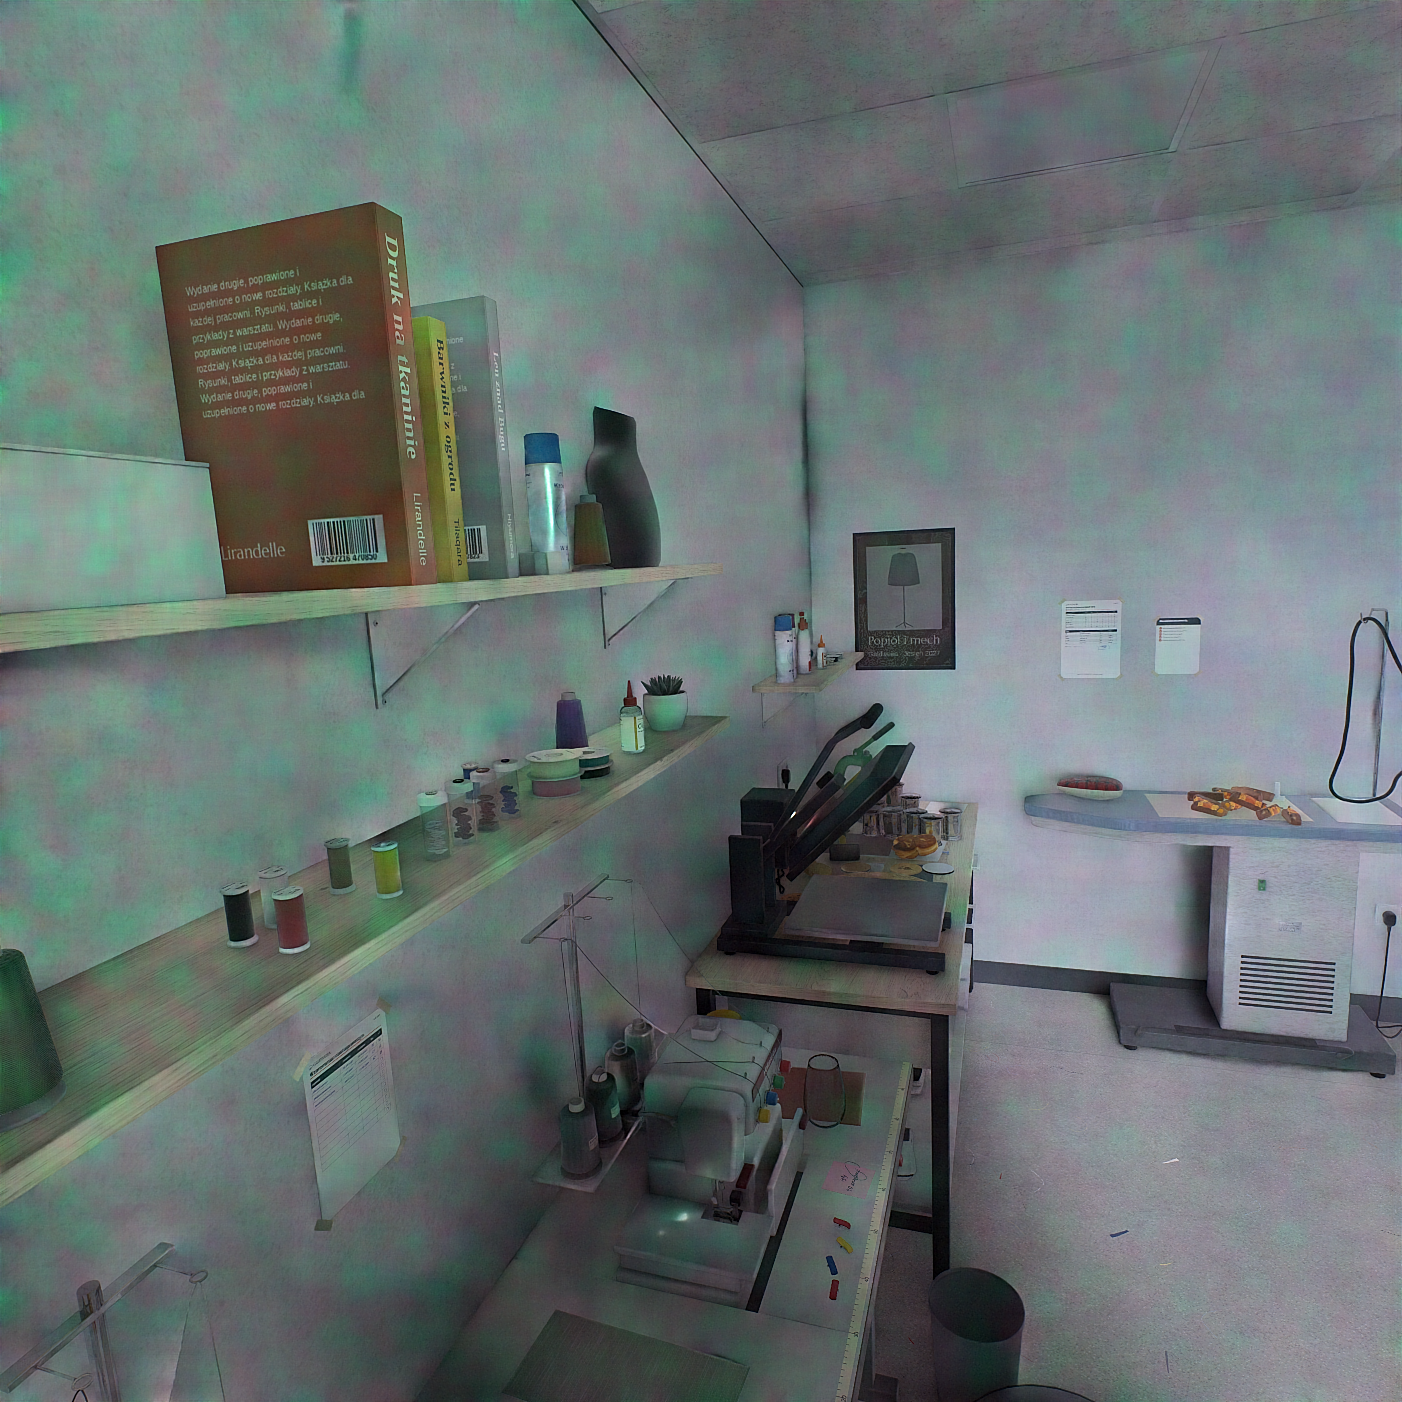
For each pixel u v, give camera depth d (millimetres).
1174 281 3171
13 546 540
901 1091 1805
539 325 1569
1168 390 3234
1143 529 3336
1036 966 3734
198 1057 654
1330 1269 2257
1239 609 3284
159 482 632
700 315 2388
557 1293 1347
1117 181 2671
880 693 3744
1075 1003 3611
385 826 1186
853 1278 1348
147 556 624
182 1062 641
